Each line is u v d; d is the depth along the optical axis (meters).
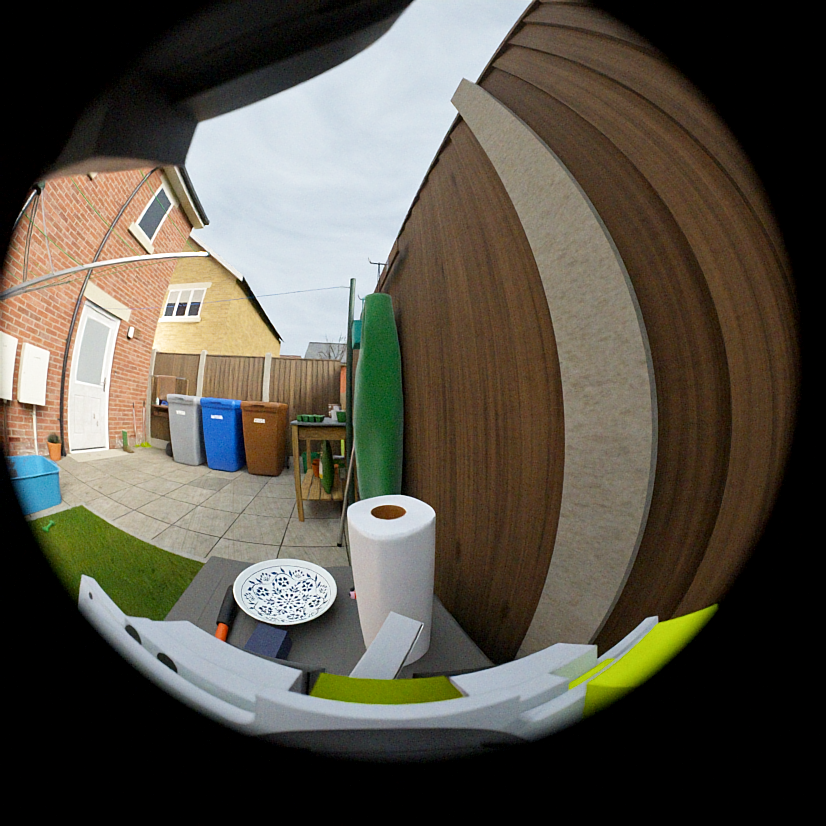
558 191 0.182
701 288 0.068
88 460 0.725
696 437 0.069
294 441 1.597
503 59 0.171
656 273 0.113
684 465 0.074
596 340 0.166
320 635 0.167
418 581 0.169
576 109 0.117
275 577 0.282
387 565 0.162
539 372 0.279
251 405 2.517
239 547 0.894
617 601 0.065
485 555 0.314
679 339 0.096
